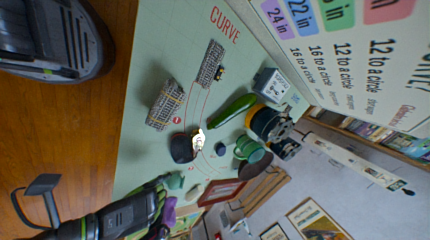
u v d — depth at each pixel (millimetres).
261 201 2006
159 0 176
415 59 140
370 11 120
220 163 531
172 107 213
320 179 1470
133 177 358
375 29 132
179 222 1720
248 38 263
